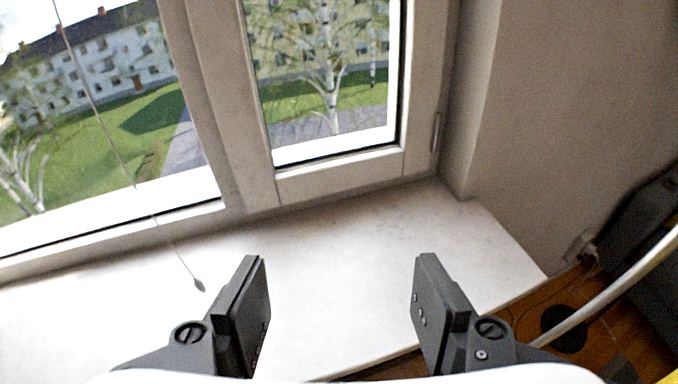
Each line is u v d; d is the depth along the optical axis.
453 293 0.082
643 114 0.630
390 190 0.585
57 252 0.423
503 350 0.060
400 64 0.436
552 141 0.536
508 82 0.402
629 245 0.941
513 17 0.331
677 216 0.867
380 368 0.411
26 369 0.283
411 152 0.523
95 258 0.463
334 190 0.522
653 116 0.667
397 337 0.358
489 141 0.471
